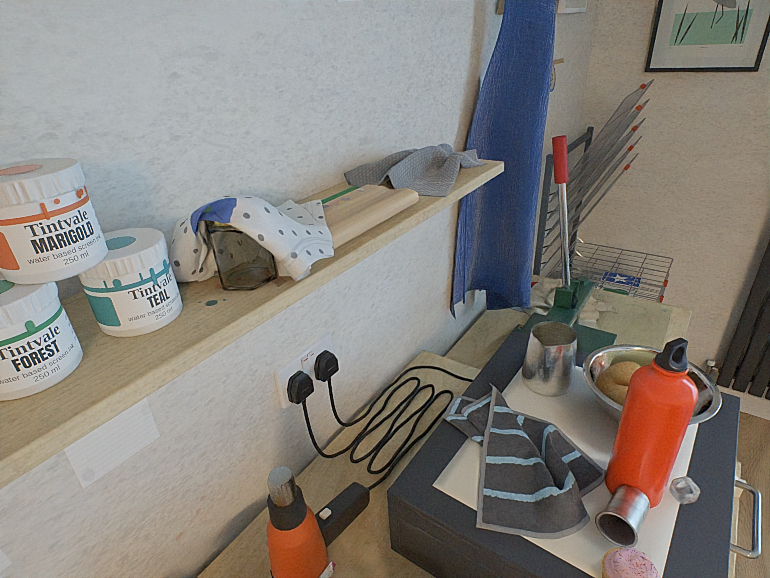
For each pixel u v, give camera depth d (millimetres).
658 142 1938
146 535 683
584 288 1255
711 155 1854
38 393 371
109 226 535
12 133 442
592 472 708
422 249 1162
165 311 442
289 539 655
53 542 571
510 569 609
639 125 1891
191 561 770
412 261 1135
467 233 1323
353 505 797
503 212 1341
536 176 1238
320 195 783
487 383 900
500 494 684
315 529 685
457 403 854
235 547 799
